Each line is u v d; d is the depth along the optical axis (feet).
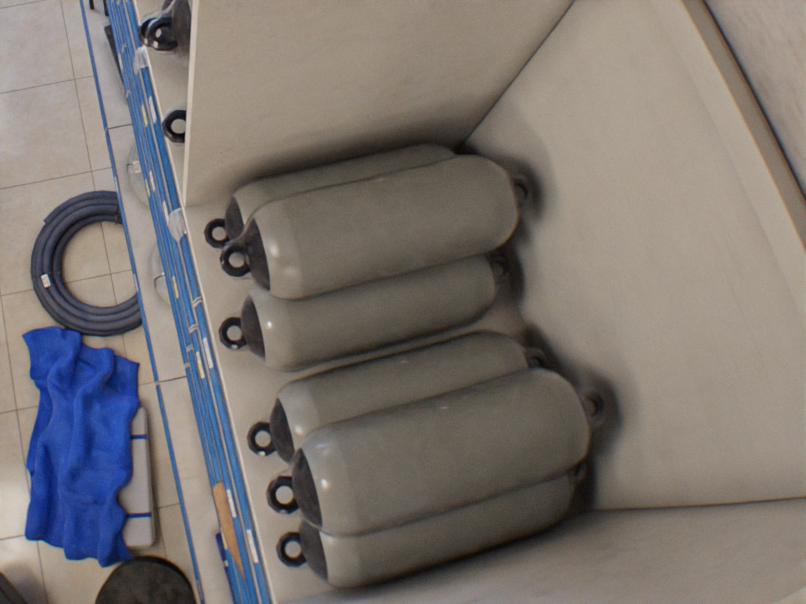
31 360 9.804
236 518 5.681
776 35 1.877
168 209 6.762
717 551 1.740
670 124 2.336
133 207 9.794
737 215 2.092
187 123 3.052
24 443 9.388
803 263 1.784
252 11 2.359
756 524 1.830
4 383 9.708
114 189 10.845
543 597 1.946
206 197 3.731
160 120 6.082
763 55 1.937
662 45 2.311
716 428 2.270
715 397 2.266
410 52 2.826
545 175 3.148
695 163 2.246
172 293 8.420
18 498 9.102
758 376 2.062
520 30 2.856
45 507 8.932
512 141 3.373
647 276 2.566
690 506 2.470
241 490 4.915
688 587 1.549
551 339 3.293
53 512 9.001
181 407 8.741
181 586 7.830
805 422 1.874
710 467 2.309
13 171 10.968
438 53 2.882
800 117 1.838
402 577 2.909
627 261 2.672
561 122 2.965
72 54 11.786
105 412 9.198
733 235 2.119
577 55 2.781
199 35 2.418
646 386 2.640
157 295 9.309
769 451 2.026
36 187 10.863
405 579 2.848
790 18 1.818
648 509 2.657
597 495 3.046
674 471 2.509
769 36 1.903
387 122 3.381
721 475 2.254
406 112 3.327
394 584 2.808
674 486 2.514
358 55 2.760
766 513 1.896
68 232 10.438
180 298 7.344
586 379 3.047
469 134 3.754
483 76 3.164
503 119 3.419
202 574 7.959
